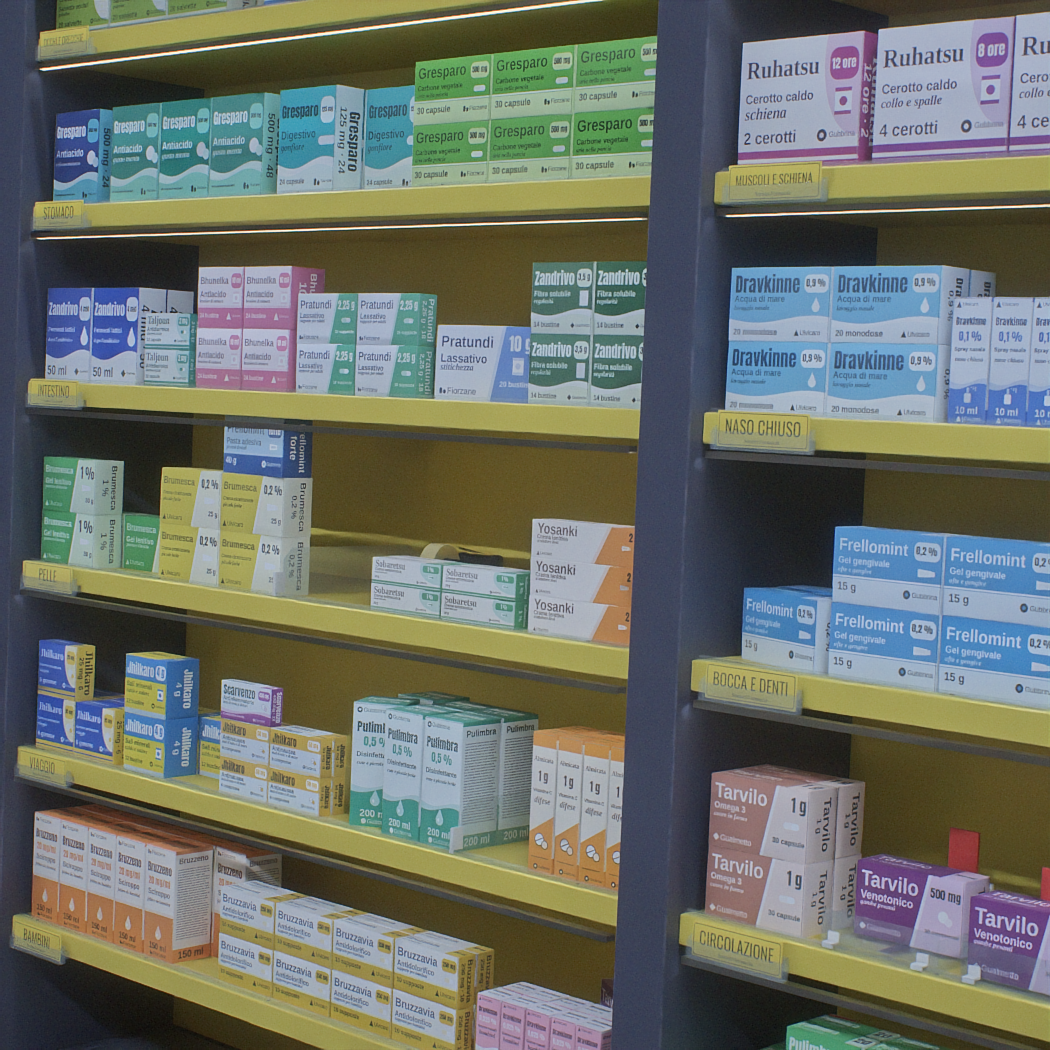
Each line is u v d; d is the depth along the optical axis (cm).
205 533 264.8
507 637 226.9
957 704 189.3
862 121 198.1
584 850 222.2
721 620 212.8
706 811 213.3
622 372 217.9
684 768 210.3
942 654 192.3
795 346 203.1
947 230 221.5
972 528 219.9
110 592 275.3
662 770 209.9
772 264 214.7
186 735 273.3
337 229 244.1
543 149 225.0
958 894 196.5
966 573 190.5
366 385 244.3
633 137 216.6
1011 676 187.6
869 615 197.7
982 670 189.6
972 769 220.3
